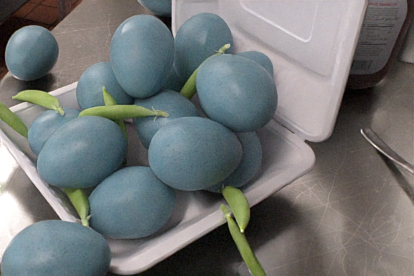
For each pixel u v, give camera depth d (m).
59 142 0.430
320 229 0.458
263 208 0.476
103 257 0.356
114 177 0.428
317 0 0.448
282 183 0.442
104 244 0.361
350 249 0.442
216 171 0.404
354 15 0.378
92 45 0.684
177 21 0.574
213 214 0.418
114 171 0.443
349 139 0.545
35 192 0.492
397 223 0.462
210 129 0.405
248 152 0.457
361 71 0.583
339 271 0.426
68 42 0.690
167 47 0.460
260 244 0.446
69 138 0.427
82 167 0.425
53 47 0.604
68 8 2.468
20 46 0.583
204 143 0.397
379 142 0.537
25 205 0.480
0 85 0.620
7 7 2.157
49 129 0.475
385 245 0.445
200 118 0.416
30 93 0.519
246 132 0.467
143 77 0.452
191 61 0.510
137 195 0.412
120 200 0.413
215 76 0.421
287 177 0.448
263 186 0.440
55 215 0.471
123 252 0.439
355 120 0.568
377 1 0.527
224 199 0.466
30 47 0.583
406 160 0.521
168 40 0.462
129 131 0.529
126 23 0.466
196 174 0.398
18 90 0.611
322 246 0.444
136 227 0.416
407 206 0.477
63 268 0.344
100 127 0.432
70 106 0.541
